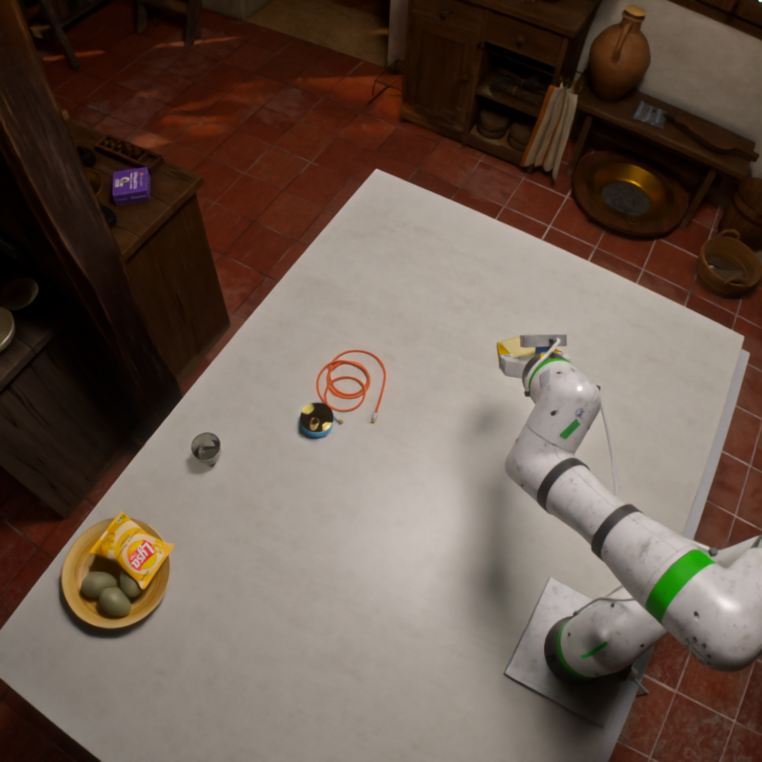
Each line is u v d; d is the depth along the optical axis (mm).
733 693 2058
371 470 1605
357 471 1603
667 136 2828
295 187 3209
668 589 869
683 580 860
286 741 1292
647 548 916
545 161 3167
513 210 3167
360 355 1772
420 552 1505
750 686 2068
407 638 1406
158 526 1520
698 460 1633
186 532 1515
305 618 1424
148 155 2071
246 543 1506
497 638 1408
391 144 3387
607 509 999
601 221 3041
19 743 1934
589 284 1916
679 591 857
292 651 1387
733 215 2956
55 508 2232
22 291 1811
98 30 3958
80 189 1368
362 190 2088
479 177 3276
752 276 2900
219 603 1434
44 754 1923
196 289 2392
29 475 2012
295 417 1674
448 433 1660
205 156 3321
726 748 1965
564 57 2696
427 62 3092
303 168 3280
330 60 3770
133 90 3611
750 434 2571
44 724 1972
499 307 1863
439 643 1402
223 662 1370
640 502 1574
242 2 3901
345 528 1530
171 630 1400
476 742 1298
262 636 1401
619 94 2854
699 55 2704
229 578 1464
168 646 1383
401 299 1869
